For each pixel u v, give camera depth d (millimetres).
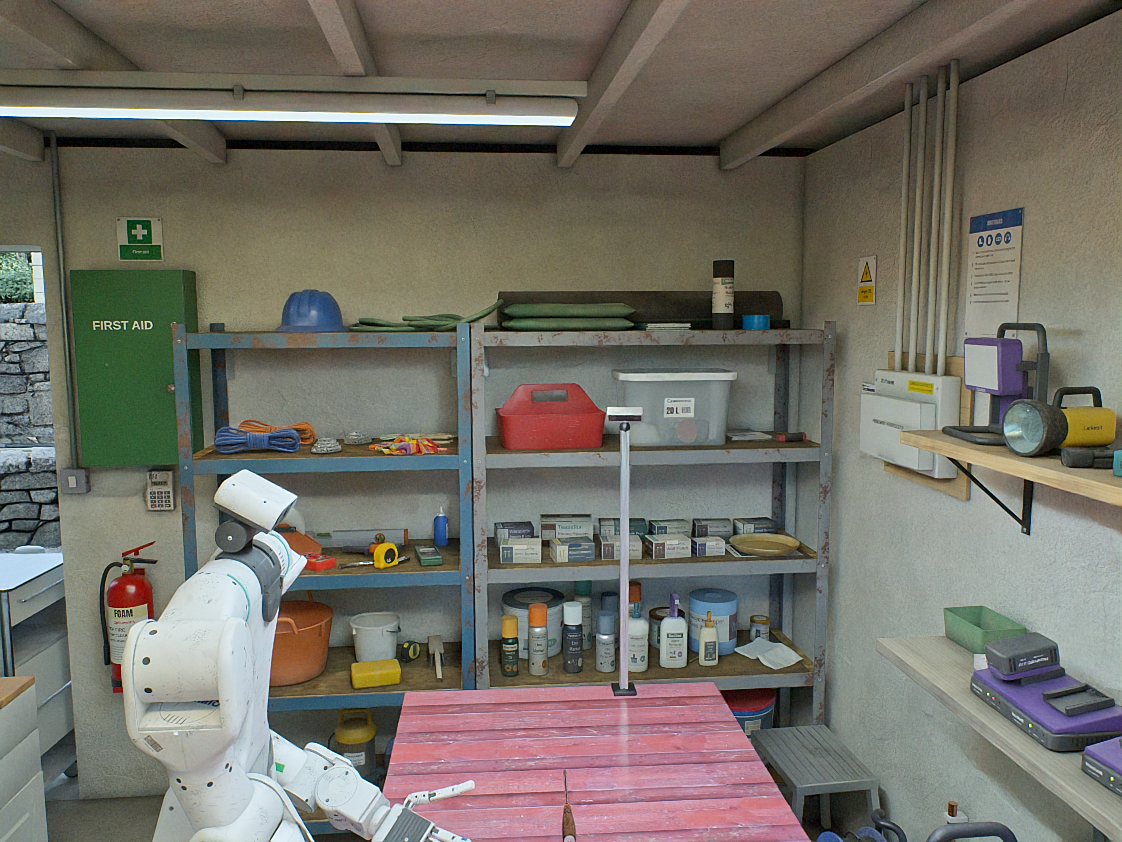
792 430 3393
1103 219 1761
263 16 1870
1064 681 1706
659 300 3066
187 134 2634
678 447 2963
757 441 3095
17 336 7756
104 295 2942
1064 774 1487
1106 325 1757
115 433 2996
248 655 1193
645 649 3047
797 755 2774
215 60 2187
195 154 3063
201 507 3201
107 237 3064
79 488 3111
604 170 3210
